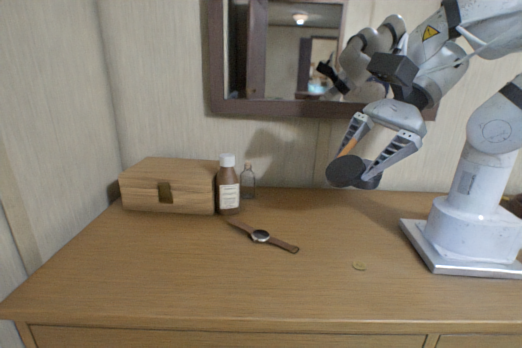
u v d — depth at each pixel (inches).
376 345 16.65
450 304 16.54
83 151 24.75
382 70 17.25
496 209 20.76
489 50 16.87
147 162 27.94
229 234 22.72
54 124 21.10
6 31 16.68
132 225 23.34
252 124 30.24
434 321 15.38
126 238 21.54
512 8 14.65
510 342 16.76
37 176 19.62
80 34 23.64
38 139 19.59
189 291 16.72
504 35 14.72
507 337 16.58
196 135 30.63
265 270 18.80
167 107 29.45
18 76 17.71
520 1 14.98
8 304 15.07
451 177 32.86
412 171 32.51
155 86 28.63
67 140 22.62
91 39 25.21
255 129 30.45
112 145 29.62
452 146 31.41
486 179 18.24
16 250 18.02
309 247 21.49
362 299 16.69
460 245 19.50
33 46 18.78
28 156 18.78
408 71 16.78
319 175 32.33
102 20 26.28
